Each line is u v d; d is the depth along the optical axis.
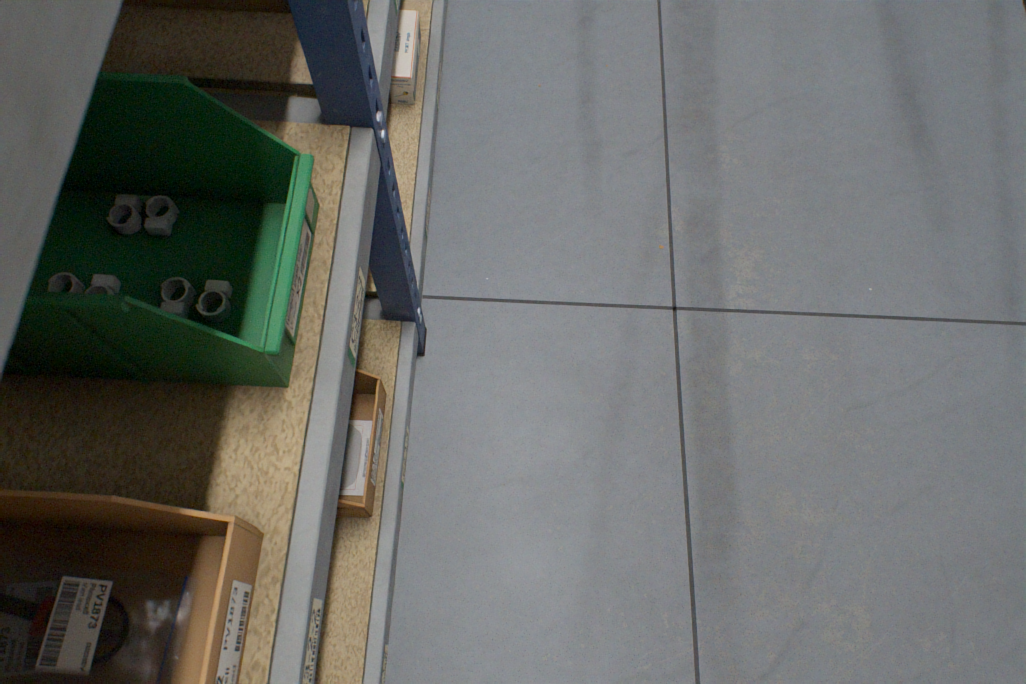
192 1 0.641
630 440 1.029
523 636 0.925
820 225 1.181
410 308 0.921
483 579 0.949
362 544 0.844
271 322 0.465
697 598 0.951
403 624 0.925
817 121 1.263
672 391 1.061
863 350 1.098
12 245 0.168
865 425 1.053
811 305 1.124
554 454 1.017
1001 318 1.129
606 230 1.162
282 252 0.485
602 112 1.252
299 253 0.524
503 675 0.907
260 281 0.543
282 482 0.491
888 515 1.004
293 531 0.479
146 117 0.484
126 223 0.544
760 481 1.015
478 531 0.972
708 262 1.147
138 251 0.549
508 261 1.133
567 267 1.133
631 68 1.292
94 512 0.409
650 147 1.228
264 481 0.490
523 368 1.065
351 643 0.803
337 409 0.517
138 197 0.557
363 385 0.881
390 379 0.923
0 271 0.165
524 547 0.967
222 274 0.544
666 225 1.170
